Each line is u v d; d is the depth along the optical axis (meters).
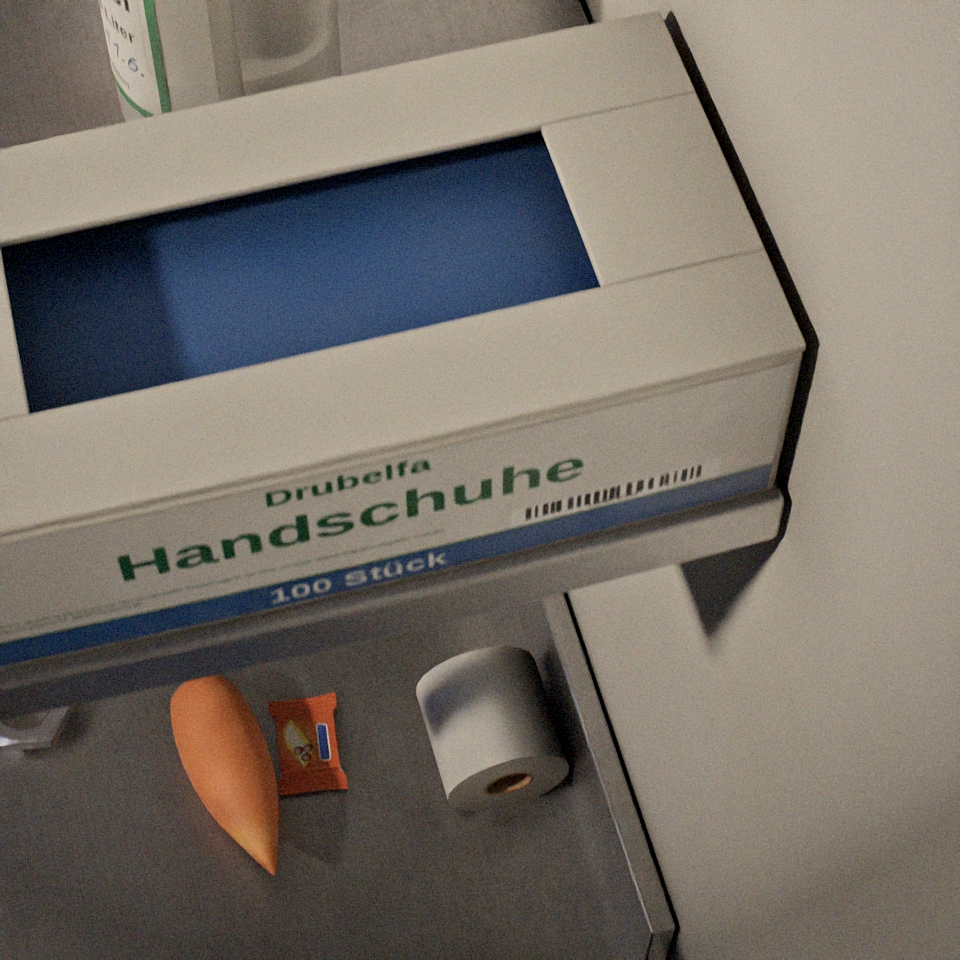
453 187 0.607
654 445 0.567
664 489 0.588
